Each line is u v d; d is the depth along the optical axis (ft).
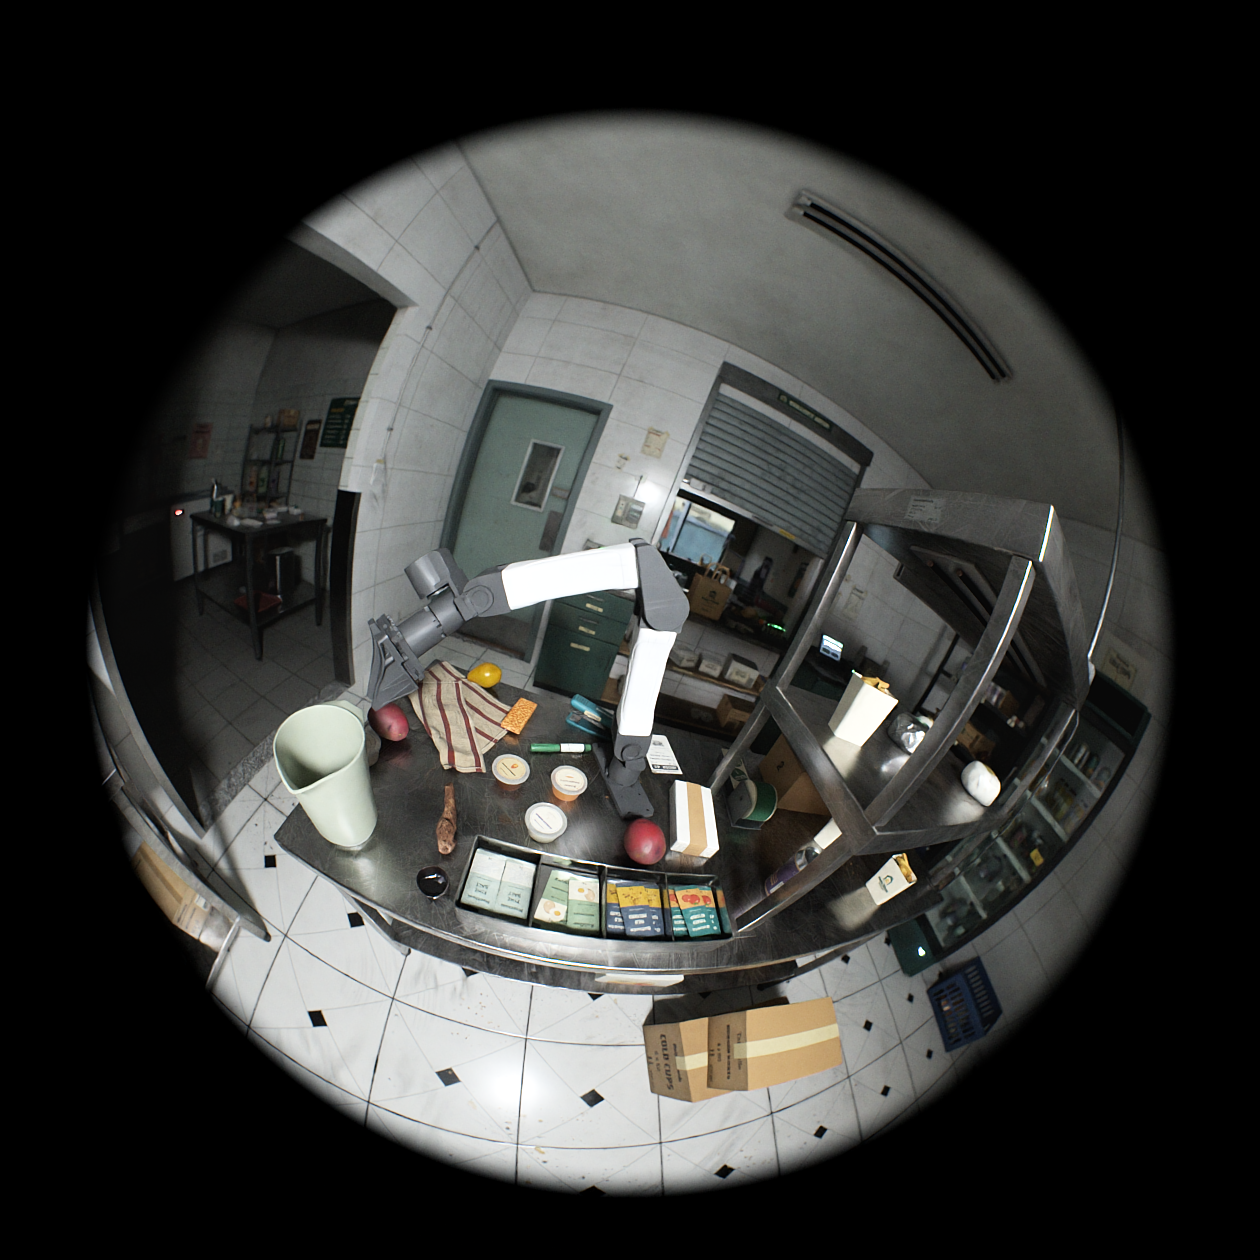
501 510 7.321
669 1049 1.499
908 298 1.493
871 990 2.357
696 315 4.545
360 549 4.260
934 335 1.818
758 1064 0.955
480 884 1.010
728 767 2.093
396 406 3.385
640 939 1.041
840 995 2.394
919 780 0.776
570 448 6.767
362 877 0.838
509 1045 1.440
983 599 0.969
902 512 1.079
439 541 7.143
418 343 2.907
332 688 4.694
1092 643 0.701
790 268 2.196
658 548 21.062
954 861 1.536
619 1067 1.472
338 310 3.284
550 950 0.945
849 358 3.791
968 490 5.050
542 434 6.576
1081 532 1.863
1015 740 3.449
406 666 1.272
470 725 1.973
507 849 1.210
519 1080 1.062
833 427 5.797
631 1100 1.056
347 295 2.768
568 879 1.217
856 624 8.368
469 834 1.313
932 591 1.707
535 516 7.435
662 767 2.338
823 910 1.408
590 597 6.703
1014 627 0.545
